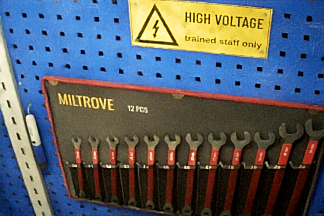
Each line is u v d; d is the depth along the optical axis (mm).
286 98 876
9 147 1223
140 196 1147
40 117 1054
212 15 799
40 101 1022
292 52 812
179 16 814
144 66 902
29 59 953
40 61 950
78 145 1070
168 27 833
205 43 837
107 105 981
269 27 789
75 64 935
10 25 907
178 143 994
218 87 895
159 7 811
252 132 943
